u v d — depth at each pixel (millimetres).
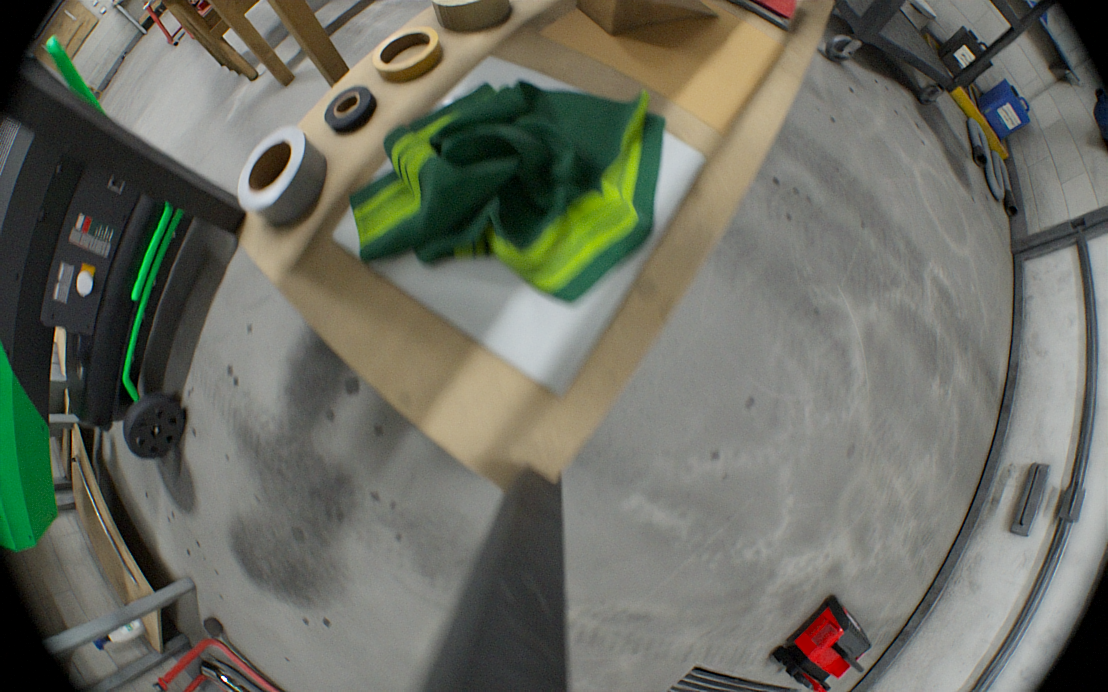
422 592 532
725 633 513
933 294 599
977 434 545
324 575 531
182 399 574
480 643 77
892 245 613
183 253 623
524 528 174
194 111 701
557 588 133
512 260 280
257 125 666
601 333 309
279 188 278
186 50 801
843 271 604
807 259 607
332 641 506
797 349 585
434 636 518
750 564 535
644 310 311
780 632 506
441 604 529
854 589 511
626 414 574
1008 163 620
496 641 81
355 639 510
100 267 281
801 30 371
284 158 319
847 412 568
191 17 344
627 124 306
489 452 297
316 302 314
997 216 644
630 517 552
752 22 368
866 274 604
